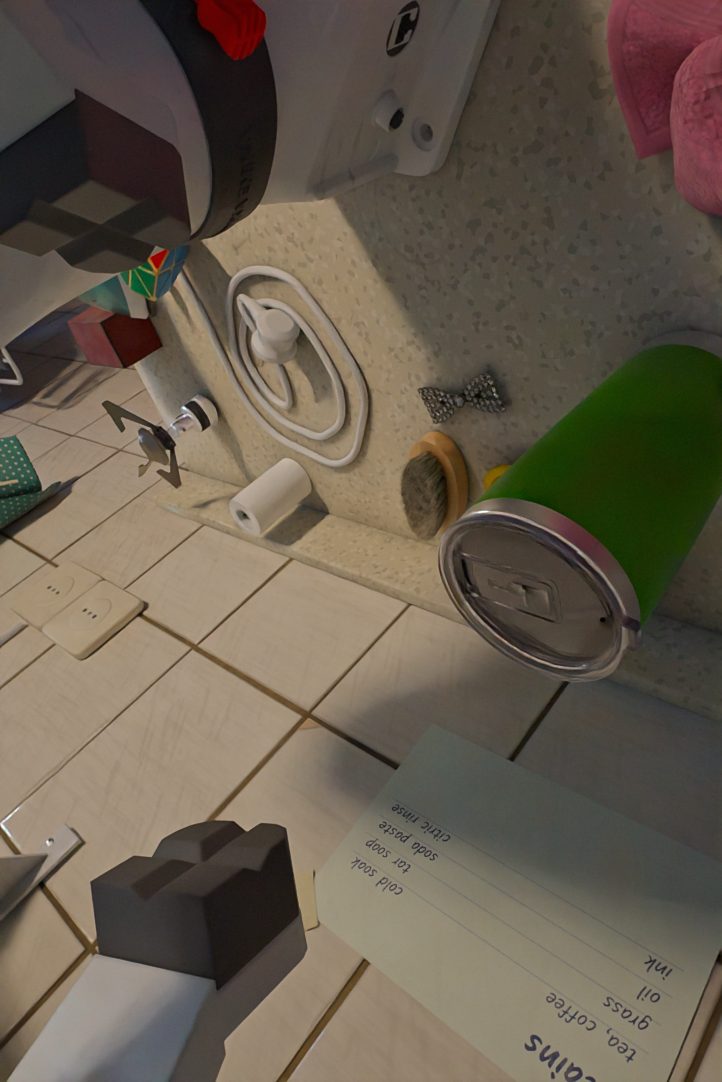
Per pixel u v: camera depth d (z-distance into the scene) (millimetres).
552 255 384
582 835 413
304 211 484
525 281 405
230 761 534
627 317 378
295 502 702
